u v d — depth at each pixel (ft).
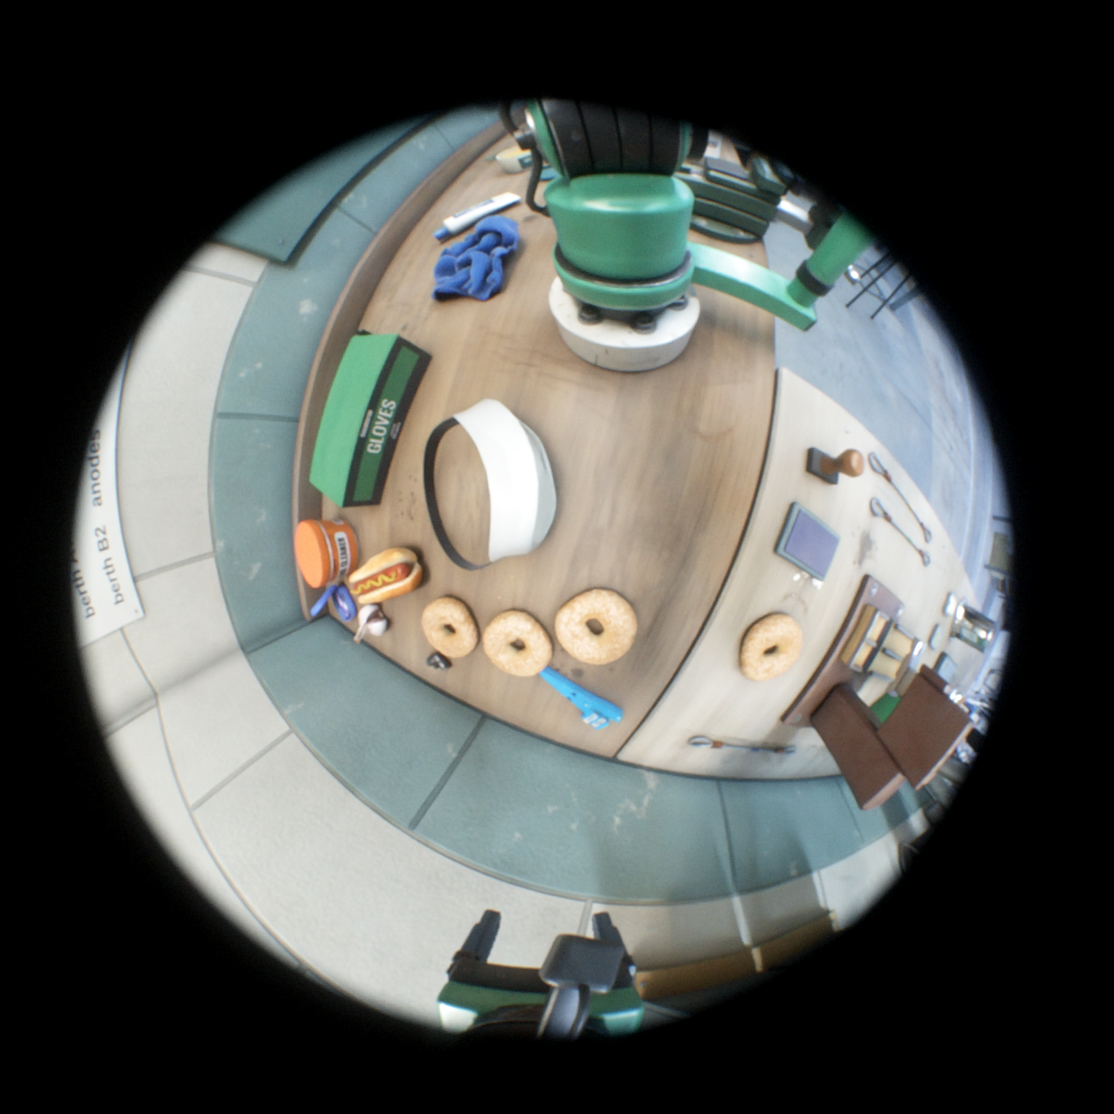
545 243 0.488
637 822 0.722
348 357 0.637
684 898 0.317
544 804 0.787
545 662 0.913
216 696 0.460
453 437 0.853
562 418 0.735
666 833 0.652
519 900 0.364
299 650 1.063
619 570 0.818
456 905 0.299
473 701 1.205
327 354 0.753
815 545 0.543
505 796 0.791
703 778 0.944
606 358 0.574
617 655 0.809
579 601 0.818
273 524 0.945
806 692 0.654
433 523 0.908
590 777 0.954
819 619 0.615
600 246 0.211
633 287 0.299
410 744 0.890
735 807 0.721
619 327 0.471
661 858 0.532
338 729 0.786
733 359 0.502
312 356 0.716
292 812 0.335
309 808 0.396
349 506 0.863
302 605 1.264
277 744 0.535
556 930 0.252
